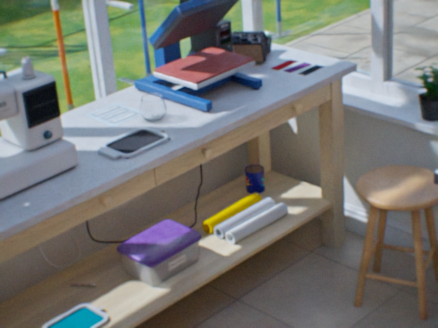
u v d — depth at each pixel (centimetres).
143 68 606.8
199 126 315.7
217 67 334.2
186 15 315.7
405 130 361.9
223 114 323.5
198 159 316.0
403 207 322.0
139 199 379.7
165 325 349.4
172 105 334.4
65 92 577.7
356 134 381.2
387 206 323.6
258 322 346.8
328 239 390.7
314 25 661.6
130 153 299.4
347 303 353.5
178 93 334.2
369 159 381.0
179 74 330.6
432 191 328.7
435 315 342.6
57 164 286.9
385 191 331.3
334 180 376.2
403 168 346.4
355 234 398.7
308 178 411.3
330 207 380.4
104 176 286.4
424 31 632.2
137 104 337.7
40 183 285.3
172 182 390.9
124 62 620.1
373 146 376.8
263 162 406.5
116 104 339.1
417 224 329.1
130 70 605.1
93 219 364.7
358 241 393.4
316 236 399.6
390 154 371.8
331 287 364.0
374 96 380.0
